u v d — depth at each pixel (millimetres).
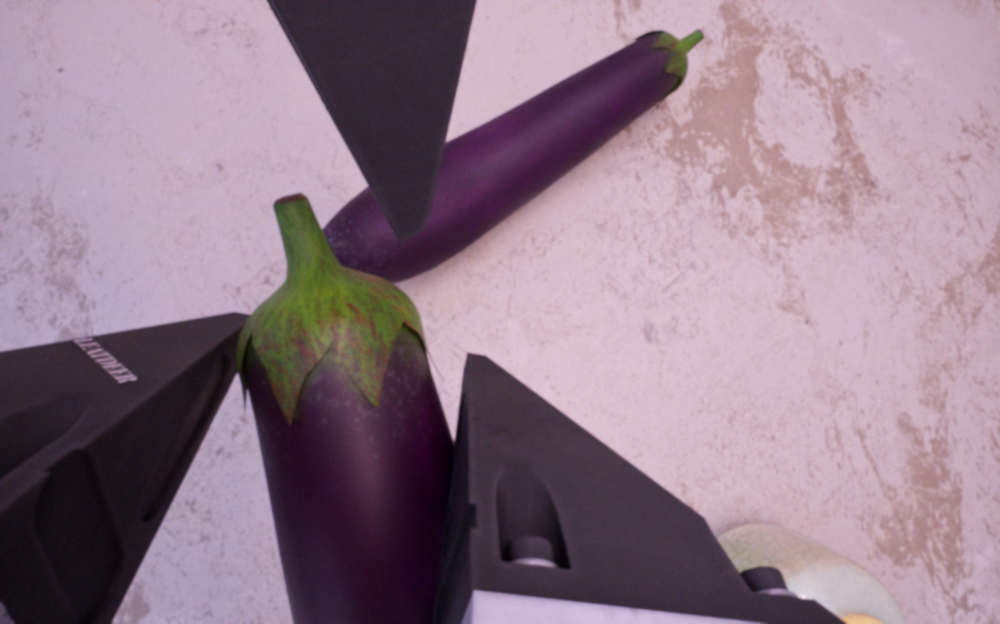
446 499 94
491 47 298
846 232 301
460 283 272
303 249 94
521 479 73
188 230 262
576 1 309
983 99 327
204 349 88
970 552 274
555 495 69
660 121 301
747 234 294
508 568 55
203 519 240
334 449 85
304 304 87
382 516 87
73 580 63
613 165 293
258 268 263
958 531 276
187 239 262
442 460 96
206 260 261
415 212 71
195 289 258
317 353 84
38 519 55
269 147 274
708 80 309
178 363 81
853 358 287
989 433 288
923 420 285
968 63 331
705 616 54
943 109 323
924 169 314
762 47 317
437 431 96
